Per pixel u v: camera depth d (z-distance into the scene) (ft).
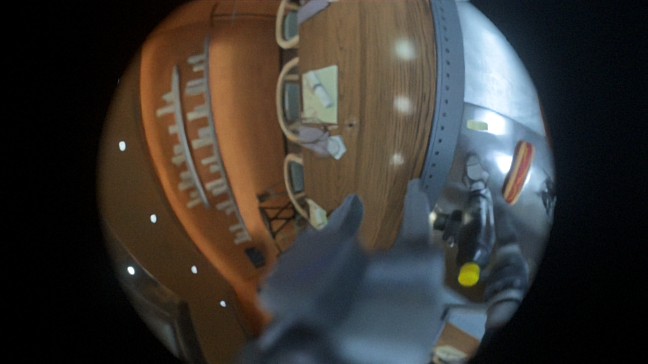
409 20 0.536
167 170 4.745
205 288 5.180
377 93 1.055
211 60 4.150
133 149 2.460
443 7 0.310
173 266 3.457
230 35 3.973
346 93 1.464
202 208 6.745
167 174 4.795
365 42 1.013
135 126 2.478
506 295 0.329
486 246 0.454
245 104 6.379
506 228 0.587
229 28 3.691
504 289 0.411
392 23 0.640
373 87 1.058
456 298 1.024
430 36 0.513
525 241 0.389
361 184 1.562
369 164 1.393
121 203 1.513
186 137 5.001
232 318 5.649
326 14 1.102
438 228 1.108
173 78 3.002
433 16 0.411
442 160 0.953
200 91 4.221
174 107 3.594
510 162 0.517
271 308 0.186
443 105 0.744
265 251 11.157
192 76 3.929
